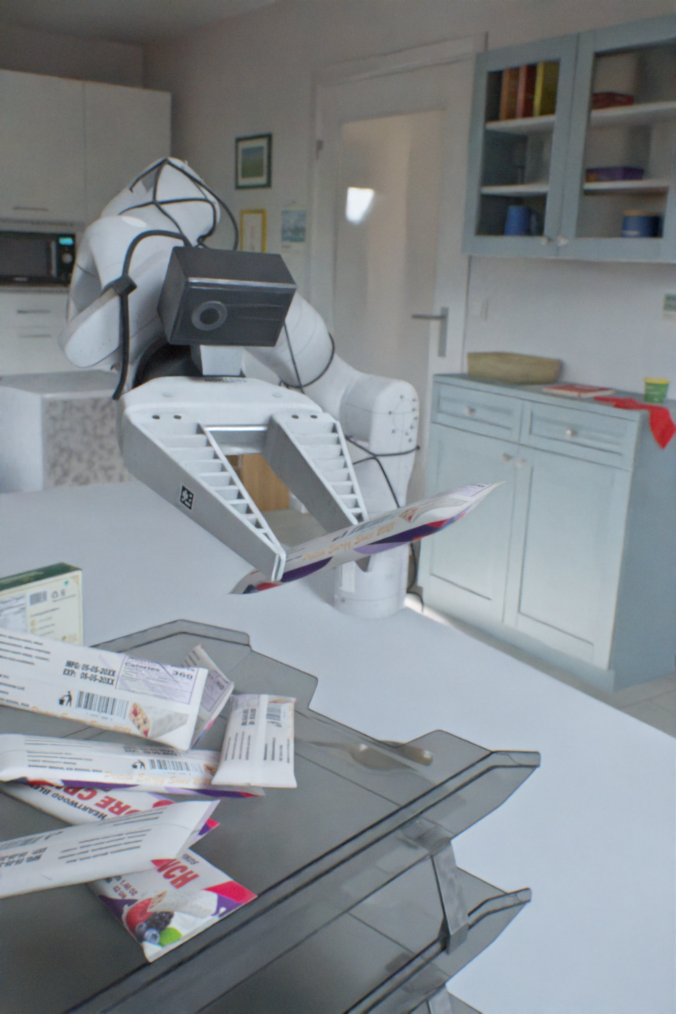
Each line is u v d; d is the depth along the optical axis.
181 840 0.404
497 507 3.295
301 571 0.454
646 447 2.828
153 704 0.519
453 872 0.516
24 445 2.888
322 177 4.521
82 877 0.408
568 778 0.956
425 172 3.965
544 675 1.193
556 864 0.818
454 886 0.515
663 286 3.086
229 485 0.500
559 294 3.437
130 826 0.422
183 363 0.581
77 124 5.188
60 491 1.975
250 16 4.875
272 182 4.872
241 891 0.369
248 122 4.996
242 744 0.552
